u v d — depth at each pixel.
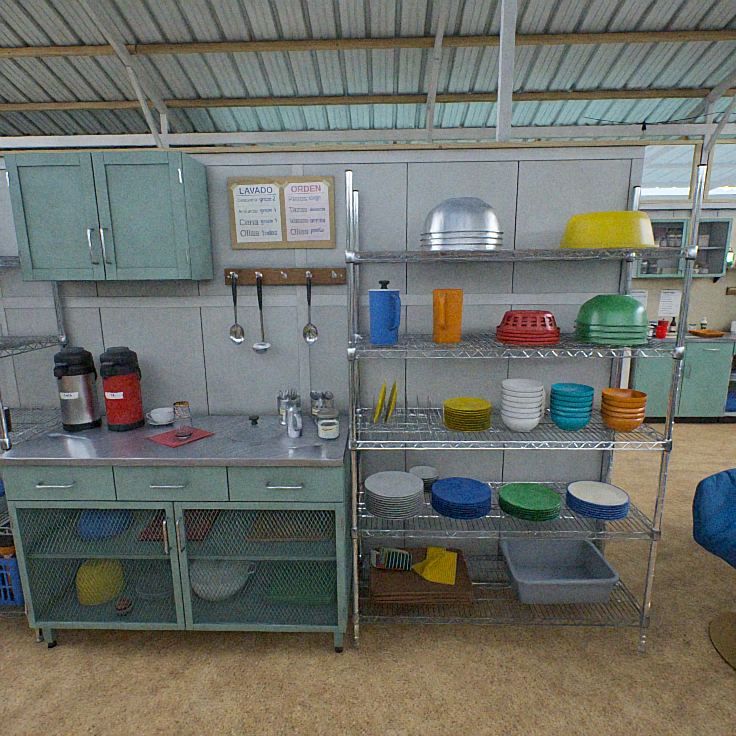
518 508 1.930
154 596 2.098
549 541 2.282
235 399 2.289
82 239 1.883
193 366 2.261
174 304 2.200
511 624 1.964
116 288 2.196
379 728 1.659
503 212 2.078
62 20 3.966
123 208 1.854
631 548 2.713
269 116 5.186
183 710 1.735
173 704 1.759
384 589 2.055
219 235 2.134
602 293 2.132
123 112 5.116
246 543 1.985
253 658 1.965
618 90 4.775
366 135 4.857
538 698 1.769
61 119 5.235
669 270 4.812
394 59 4.398
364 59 4.368
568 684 1.828
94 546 1.974
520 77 4.595
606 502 1.953
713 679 1.844
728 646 1.991
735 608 2.227
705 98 4.762
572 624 1.958
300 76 4.586
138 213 1.856
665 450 1.797
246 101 4.881
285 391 2.079
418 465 2.330
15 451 1.851
